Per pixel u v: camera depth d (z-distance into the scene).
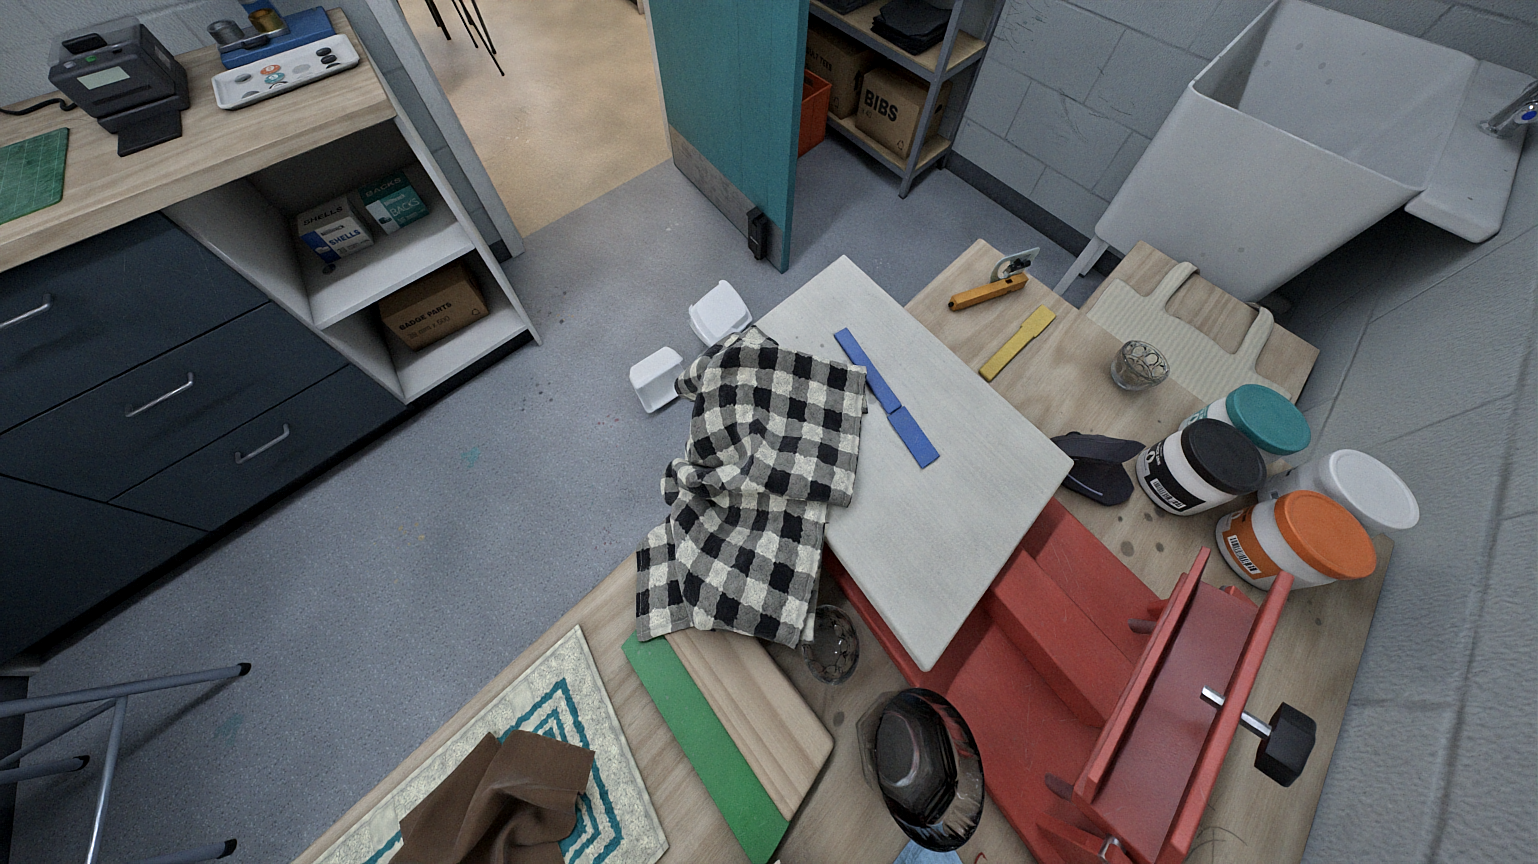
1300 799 0.380
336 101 0.940
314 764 1.069
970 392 0.486
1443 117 0.891
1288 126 1.225
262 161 0.876
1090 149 1.682
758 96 1.415
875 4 1.975
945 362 0.506
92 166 0.830
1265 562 0.438
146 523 1.120
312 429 1.266
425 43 2.897
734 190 1.836
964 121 2.028
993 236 1.973
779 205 1.615
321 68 1.003
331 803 1.033
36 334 0.821
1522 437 0.457
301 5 1.130
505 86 2.625
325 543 1.325
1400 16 1.049
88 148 0.859
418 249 1.271
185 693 1.141
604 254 1.926
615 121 2.437
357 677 1.157
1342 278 1.053
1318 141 1.195
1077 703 0.379
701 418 0.473
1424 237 0.882
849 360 0.508
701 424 0.473
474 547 1.318
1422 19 1.029
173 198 0.826
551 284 1.840
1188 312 0.910
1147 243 1.107
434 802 0.360
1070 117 1.686
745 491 0.416
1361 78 1.100
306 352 1.141
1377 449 0.602
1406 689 0.388
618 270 1.878
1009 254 1.917
